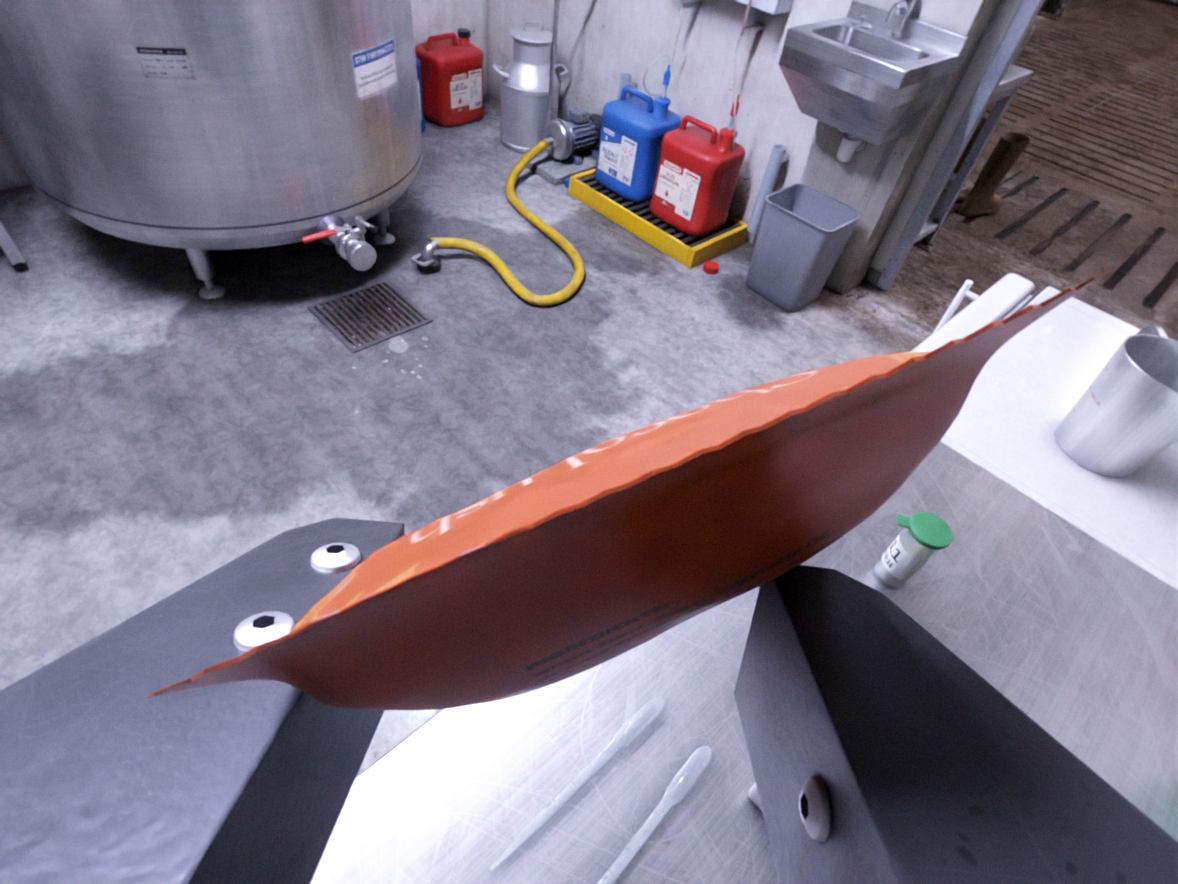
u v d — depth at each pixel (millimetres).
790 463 62
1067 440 775
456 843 393
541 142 2908
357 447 1766
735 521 64
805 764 70
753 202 2692
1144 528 711
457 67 3072
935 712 68
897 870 51
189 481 1628
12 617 1347
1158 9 8116
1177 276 3057
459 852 390
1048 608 562
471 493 1704
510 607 60
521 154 3144
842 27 2040
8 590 1385
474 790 414
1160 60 6152
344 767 76
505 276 2352
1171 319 2766
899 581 547
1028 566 591
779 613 84
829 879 62
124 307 2049
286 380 1910
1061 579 585
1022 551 603
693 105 2691
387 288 2268
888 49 1988
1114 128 4543
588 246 2627
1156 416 685
